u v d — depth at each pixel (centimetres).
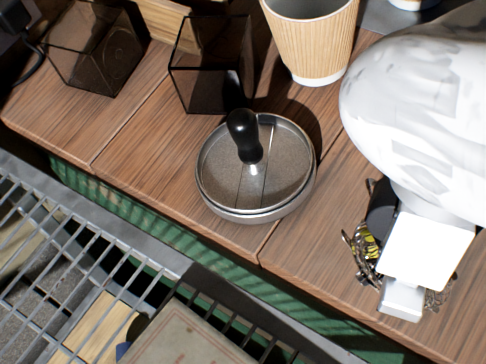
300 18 65.7
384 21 67.9
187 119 65.9
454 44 23.3
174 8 65.8
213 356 47.9
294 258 54.2
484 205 22.1
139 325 109.5
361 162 58.4
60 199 63.4
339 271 52.7
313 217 56.2
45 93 72.6
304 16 65.6
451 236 34.5
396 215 35.8
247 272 70.4
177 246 81.8
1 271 59.9
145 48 73.5
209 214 58.6
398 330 48.9
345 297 51.3
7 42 73.6
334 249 54.0
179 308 50.8
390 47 26.3
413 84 24.2
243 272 71.5
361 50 66.4
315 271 53.2
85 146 66.6
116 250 119.7
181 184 61.3
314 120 62.4
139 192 61.9
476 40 23.0
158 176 62.4
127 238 59.0
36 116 70.8
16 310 57.6
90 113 69.3
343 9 54.9
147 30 73.2
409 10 68.1
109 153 65.4
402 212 34.6
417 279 37.9
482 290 49.4
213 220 58.2
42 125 69.7
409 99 24.4
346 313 52.8
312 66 61.2
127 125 67.2
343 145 59.9
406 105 24.6
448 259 35.8
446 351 47.3
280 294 69.5
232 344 48.1
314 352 49.4
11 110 72.2
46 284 105.4
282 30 57.3
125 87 70.5
